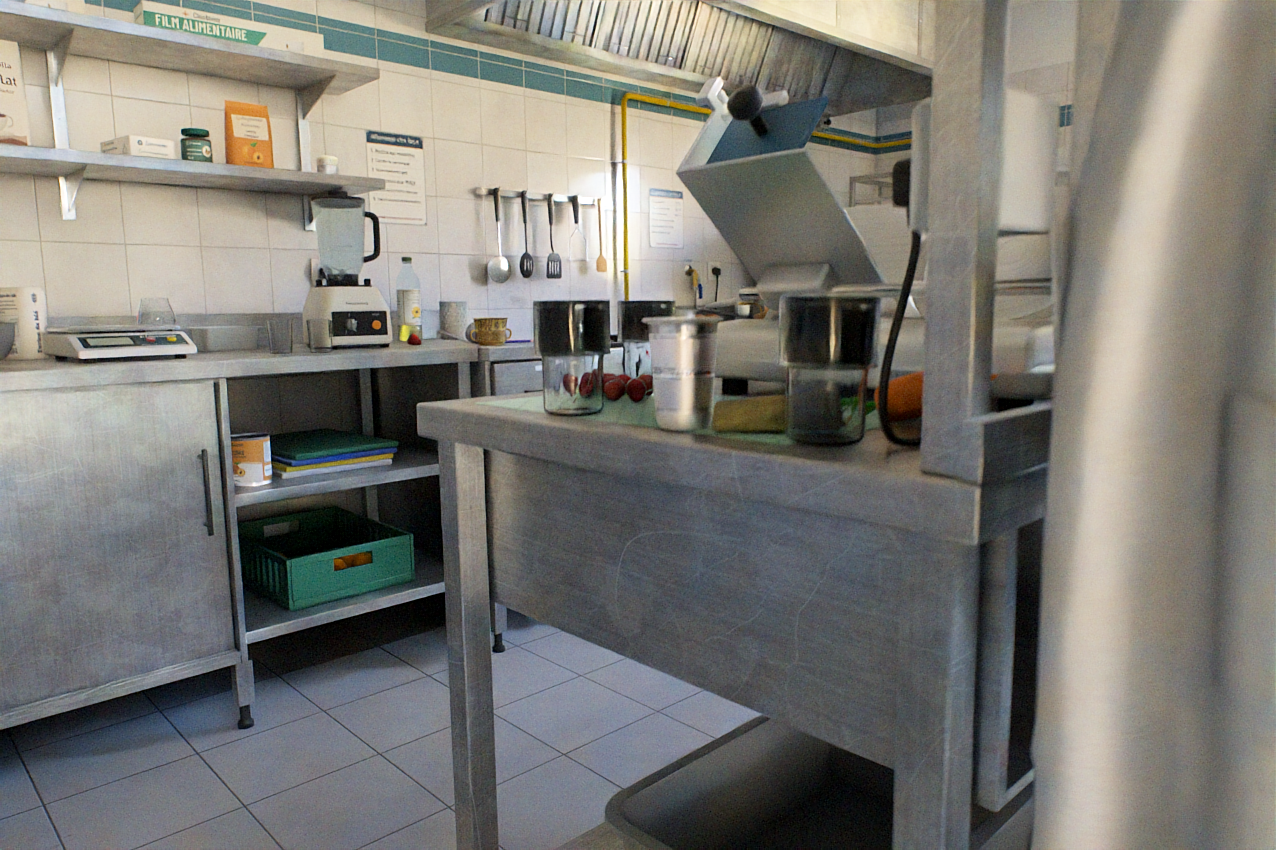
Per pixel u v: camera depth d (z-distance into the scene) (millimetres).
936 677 591
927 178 596
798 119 1006
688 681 834
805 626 723
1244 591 400
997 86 545
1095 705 449
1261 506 386
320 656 2570
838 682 705
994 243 562
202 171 2300
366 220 2936
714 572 792
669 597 839
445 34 3041
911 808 616
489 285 3291
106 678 1926
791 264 1124
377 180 2634
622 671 2435
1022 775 647
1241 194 411
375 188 2645
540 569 990
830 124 4383
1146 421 429
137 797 1840
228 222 2638
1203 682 443
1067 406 449
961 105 543
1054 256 470
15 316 2097
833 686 709
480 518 1046
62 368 1782
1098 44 474
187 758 1997
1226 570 419
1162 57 397
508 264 3274
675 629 838
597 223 3623
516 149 3318
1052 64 4235
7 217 2267
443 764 1955
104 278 2429
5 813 1788
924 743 603
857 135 4839
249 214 2677
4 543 1776
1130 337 420
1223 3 387
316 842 1676
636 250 3786
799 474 645
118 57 2354
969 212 546
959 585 581
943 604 582
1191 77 395
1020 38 4330
